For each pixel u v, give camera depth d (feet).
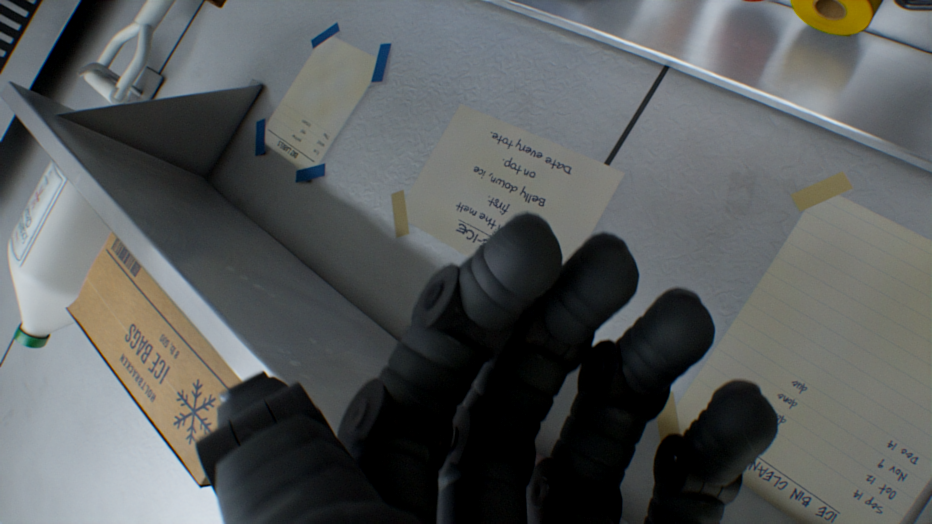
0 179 3.869
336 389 1.306
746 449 0.303
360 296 2.243
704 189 1.783
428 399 0.311
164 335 1.518
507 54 2.217
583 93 2.040
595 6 2.004
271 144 2.643
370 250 2.274
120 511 2.558
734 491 0.331
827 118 1.594
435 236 2.143
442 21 2.398
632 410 0.353
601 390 0.353
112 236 1.716
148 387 1.507
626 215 1.872
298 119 2.604
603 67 2.030
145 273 1.609
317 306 1.873
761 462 1.528
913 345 1.434
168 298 1.546
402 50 2.454
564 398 1.819
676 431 1.641
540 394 0.352
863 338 1.490
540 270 0.300
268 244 2.293
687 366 0.333
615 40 1.950
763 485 1.512
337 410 1.200
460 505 0.314
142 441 2.594
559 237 1.937
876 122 1.533
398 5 2.531
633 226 1.854
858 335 1.497
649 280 1.792
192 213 2.008
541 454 1.808
